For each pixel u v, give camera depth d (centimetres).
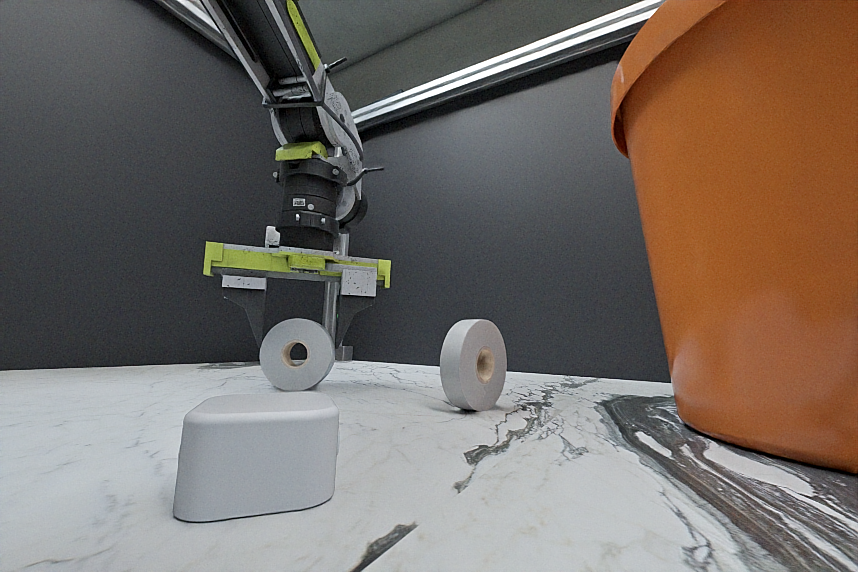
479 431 23.0
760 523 11.9
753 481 15.7
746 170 19.7
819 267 17.4
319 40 204.0
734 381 20.6
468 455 18.1
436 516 11.7
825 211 17.2
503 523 11.4
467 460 17.3
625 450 19.8
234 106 76.7
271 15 32.9
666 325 26.4
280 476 11.7
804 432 17.9
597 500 13.3
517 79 80.5
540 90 77.4
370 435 21.3
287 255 36.6
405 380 50.9
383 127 99.0
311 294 92.6
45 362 50.9
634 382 58.4
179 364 65.3
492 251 78.0
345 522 11.1
